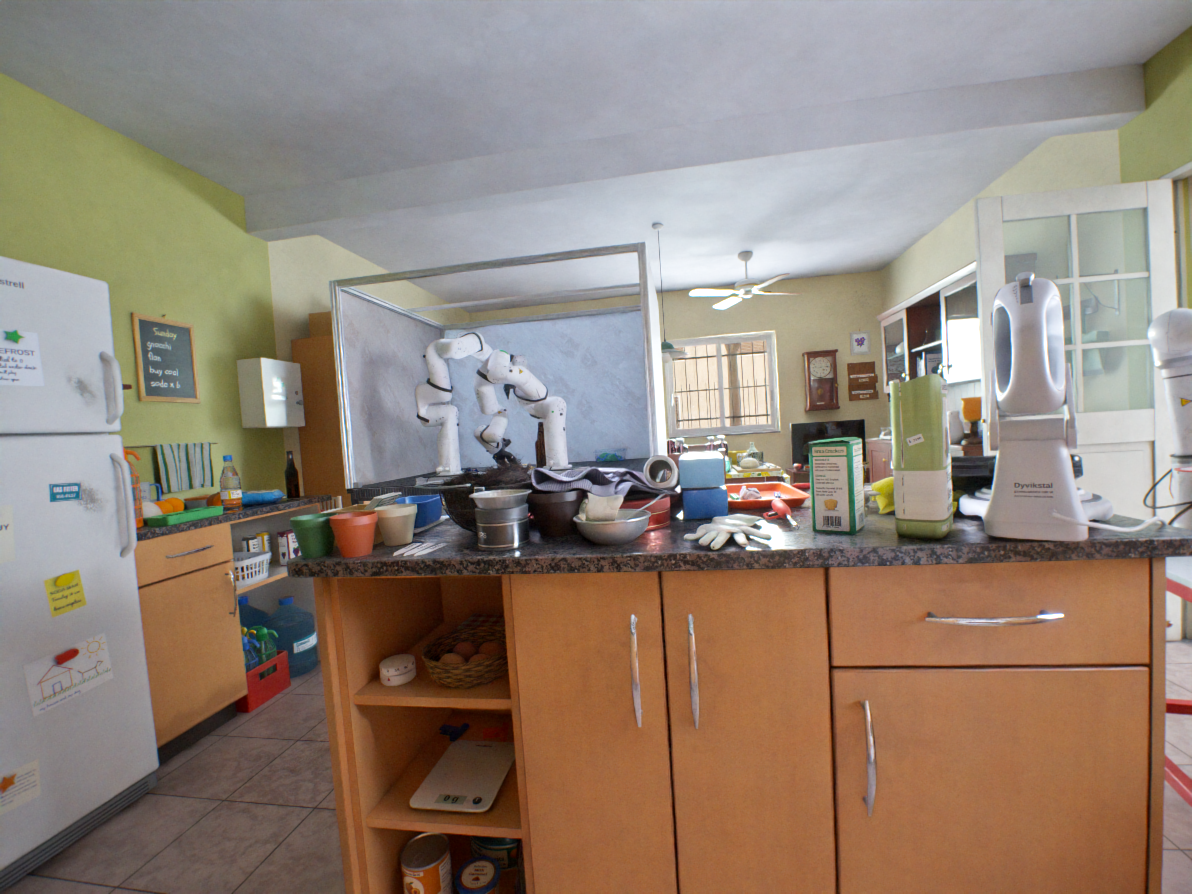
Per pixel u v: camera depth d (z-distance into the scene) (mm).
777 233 4132
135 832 1486
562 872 908
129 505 1599
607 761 884
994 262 2257
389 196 2806
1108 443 2232
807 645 822
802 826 838
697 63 2108
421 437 3066
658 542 887
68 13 1627
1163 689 743
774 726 837
